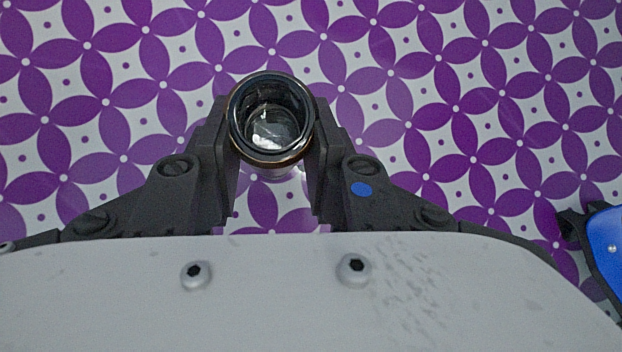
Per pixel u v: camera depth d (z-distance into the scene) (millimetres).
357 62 261
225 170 82
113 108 241
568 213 264
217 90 249
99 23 243
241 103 91
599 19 284
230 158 92
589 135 277
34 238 59
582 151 276
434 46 268
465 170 265
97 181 237
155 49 246
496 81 272
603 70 282
